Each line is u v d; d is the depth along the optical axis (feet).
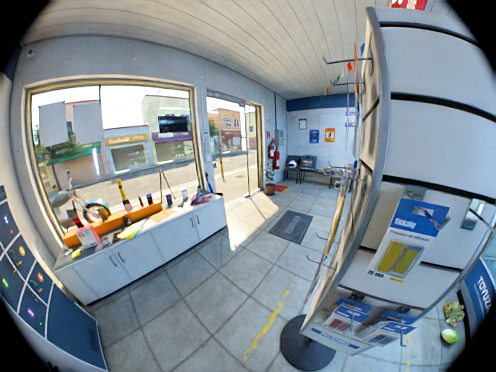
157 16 1.947
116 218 3.421
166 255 4.049
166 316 2.422
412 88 0.274
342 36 2.955
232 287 3.477
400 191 0.432
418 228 0.319
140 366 1.048
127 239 2.975
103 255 2.401
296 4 2.010
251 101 8.256
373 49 0.349
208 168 6.569
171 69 3.974
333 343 0.914
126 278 2.897
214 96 6.168
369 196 0.539
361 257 0.624
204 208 5.173
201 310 2.737
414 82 0.257
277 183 13.133
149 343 1.639
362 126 0.962
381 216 0.516
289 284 3.442
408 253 0.348
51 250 1.630
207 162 6.454
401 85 0.303
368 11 0.218
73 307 1.056
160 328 2.076
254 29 3.279
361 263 0.628
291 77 7.274
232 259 4.581
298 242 5.180
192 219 4.789
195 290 3.322
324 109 10.193
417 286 0.372
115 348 1.175
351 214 1.011
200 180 6.925
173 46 3.590
